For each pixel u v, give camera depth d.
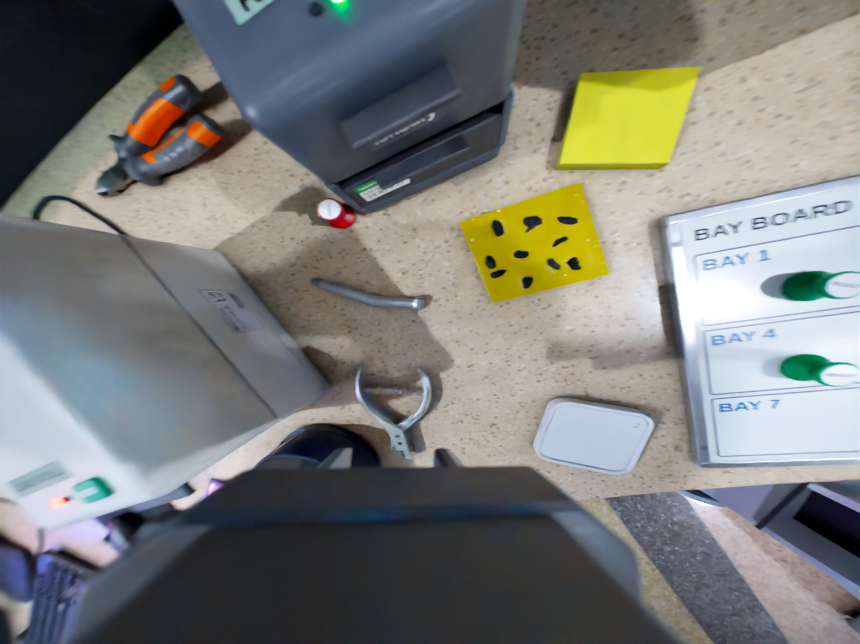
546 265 0.215
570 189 0.199
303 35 0.097
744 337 0.201
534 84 0.194
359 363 0.278
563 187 0.207
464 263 0.234
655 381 0.229
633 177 0.197
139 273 0.187
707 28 0.171
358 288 0.258
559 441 0.245
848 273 0.164
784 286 0.187
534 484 0.070
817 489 0.249
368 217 0.239
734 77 0.174
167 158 0.237
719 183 0.189
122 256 0.185
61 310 0.141
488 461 0.279
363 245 0.247
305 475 0.071
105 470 0.130
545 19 0.184
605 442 0.237
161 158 0.238
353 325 0.269
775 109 0.174
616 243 0.209
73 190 0.290
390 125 0.120
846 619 1.006
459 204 0.223
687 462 0.242
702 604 1.120
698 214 0.187
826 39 0.163
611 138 0.186
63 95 0.244
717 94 0.178
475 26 0.099
